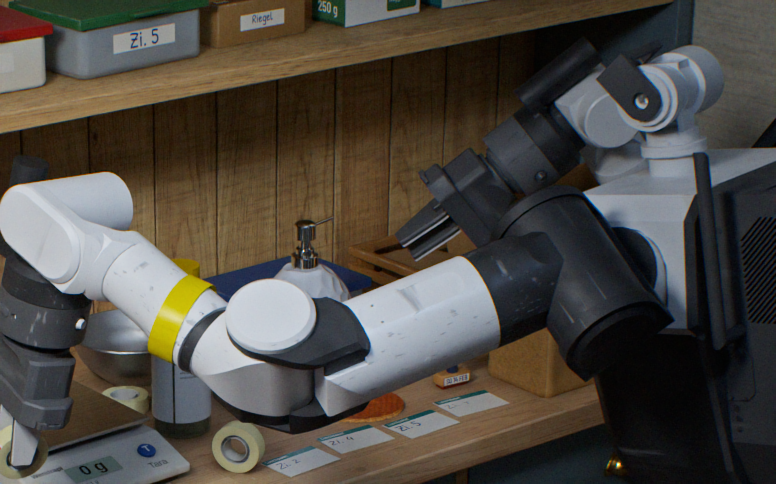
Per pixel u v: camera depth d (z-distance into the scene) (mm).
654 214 2064
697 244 2042
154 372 2557
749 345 2062
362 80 2968
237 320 1947
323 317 1954
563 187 2020
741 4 2856
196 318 1987
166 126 2808
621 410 2172
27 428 2193
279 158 2929
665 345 2096
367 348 1945
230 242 2928
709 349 2069
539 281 1978
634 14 2961
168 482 2467
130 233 2055
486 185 2457
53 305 2107
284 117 2912
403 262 2994
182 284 2008
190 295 1999
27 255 2072
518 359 2687
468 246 3063
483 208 2476
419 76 3023
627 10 2855
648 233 2066
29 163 2122
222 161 2877
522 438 2605
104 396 2562
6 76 2437
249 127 2884
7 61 2430
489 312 1972
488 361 2733
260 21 2641
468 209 2467
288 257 2943
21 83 2449
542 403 2653
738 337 2053
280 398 1993
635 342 2003
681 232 2040
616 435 2193
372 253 2984
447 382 2693
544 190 2014
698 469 2144
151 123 2793
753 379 2069
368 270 2995
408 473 2514
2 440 2209
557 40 3090
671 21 2912
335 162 2987
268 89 2882
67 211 2048
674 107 2105
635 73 2102
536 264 1980
